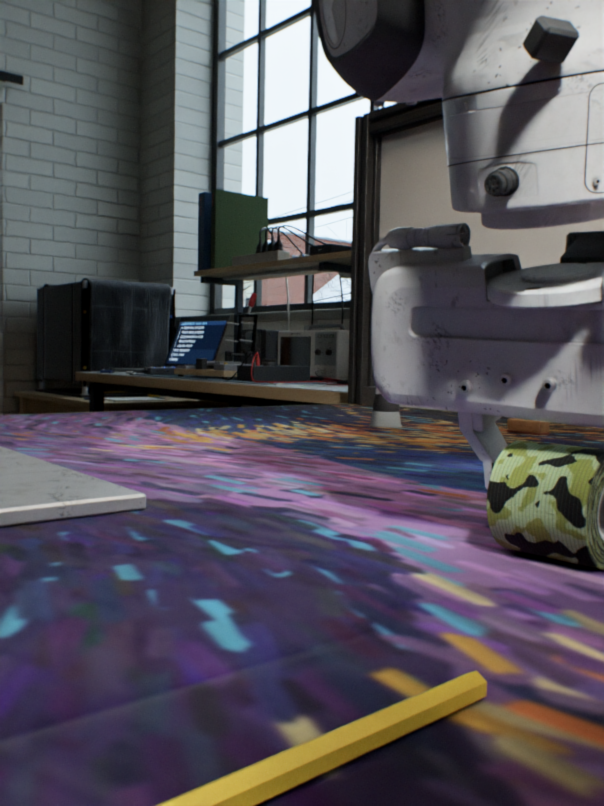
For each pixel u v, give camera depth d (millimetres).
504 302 336
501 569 354
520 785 175
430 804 167
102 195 3858
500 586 327
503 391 364
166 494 522
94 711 207
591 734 200
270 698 217
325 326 2485
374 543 398
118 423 1023
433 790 172
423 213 1425
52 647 250
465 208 323
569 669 241
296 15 3324
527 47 270
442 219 1390
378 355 406
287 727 200
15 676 228
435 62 335
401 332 392
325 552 378
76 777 175
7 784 171
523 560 370
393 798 169
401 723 192
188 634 264
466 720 206
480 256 376
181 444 806
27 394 3441
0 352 3618
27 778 174
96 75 3803
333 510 480
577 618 289
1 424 978
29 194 3627
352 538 408
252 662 242
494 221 327
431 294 372
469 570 351
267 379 2098
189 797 154
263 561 359
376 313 398
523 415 362
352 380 1527
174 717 204
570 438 947
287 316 3040
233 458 707
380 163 1505
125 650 249
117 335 3255
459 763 184
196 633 266
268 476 608
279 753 173
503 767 183
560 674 237
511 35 285
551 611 296
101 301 3207
